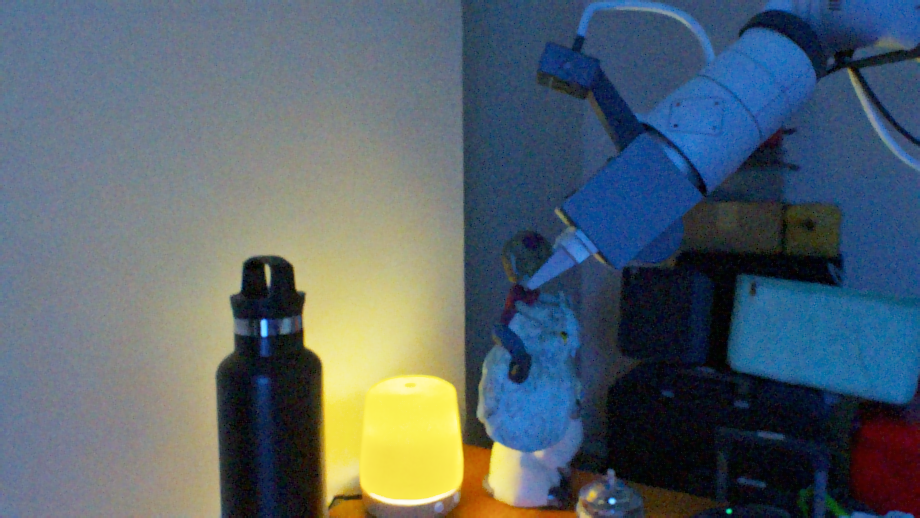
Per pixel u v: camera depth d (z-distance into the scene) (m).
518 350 0.453
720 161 0.435
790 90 0.428
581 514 0.578
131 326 0.477
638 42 2.147
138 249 0.480
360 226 0.698
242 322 0.412
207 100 0.527
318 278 0.645
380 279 0.732
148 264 0.487
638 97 2.161
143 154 0.481
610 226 0.421
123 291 0.471
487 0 1.651
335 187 0.662
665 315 1.357
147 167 0.484
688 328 1.344
